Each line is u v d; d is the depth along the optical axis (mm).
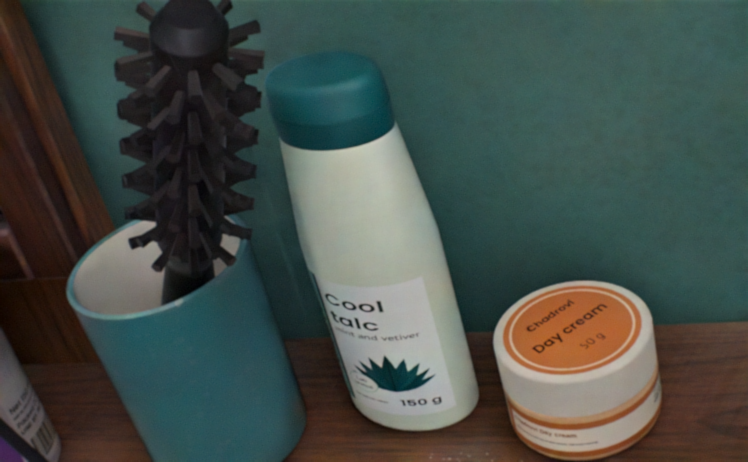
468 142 492
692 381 470
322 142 412
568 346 440
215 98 354
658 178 480
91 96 524
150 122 347
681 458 436
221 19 339
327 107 403
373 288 441
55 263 528
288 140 423
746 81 444
